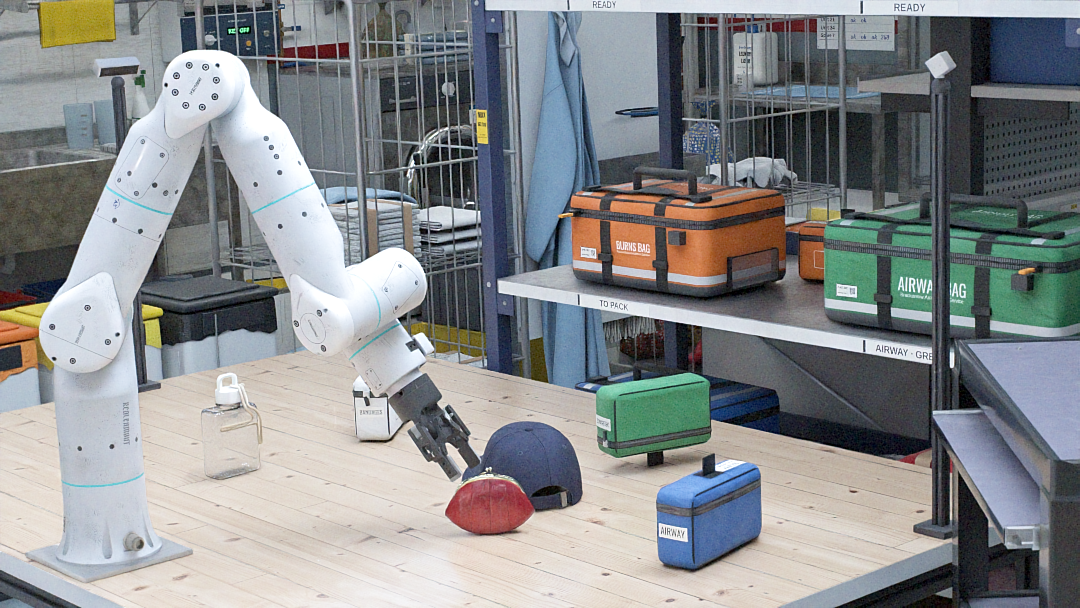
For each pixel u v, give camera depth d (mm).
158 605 2836
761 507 3019
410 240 5548
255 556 3039
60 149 7387
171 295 5443
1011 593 2939
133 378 3012
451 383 4116
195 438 3753
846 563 2902
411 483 3399
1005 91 3949
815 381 4386
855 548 2968
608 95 6145
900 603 2934
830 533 3043
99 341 2879
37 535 3187
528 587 2851
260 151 2902
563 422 3766
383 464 3524
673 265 3915
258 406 3983
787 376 4486
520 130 5688
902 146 7839
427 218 5495
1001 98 3983
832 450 3503
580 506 3230
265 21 7929
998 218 3556
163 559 3026
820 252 3999
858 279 3554
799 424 4424
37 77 7447
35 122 7462
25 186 6784
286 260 2930
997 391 2572
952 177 4074
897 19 8489
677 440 3422
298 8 8224
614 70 6151
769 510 3170
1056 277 3277
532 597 2809
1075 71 3911
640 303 3908
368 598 2831
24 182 6773
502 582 2877
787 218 4664
